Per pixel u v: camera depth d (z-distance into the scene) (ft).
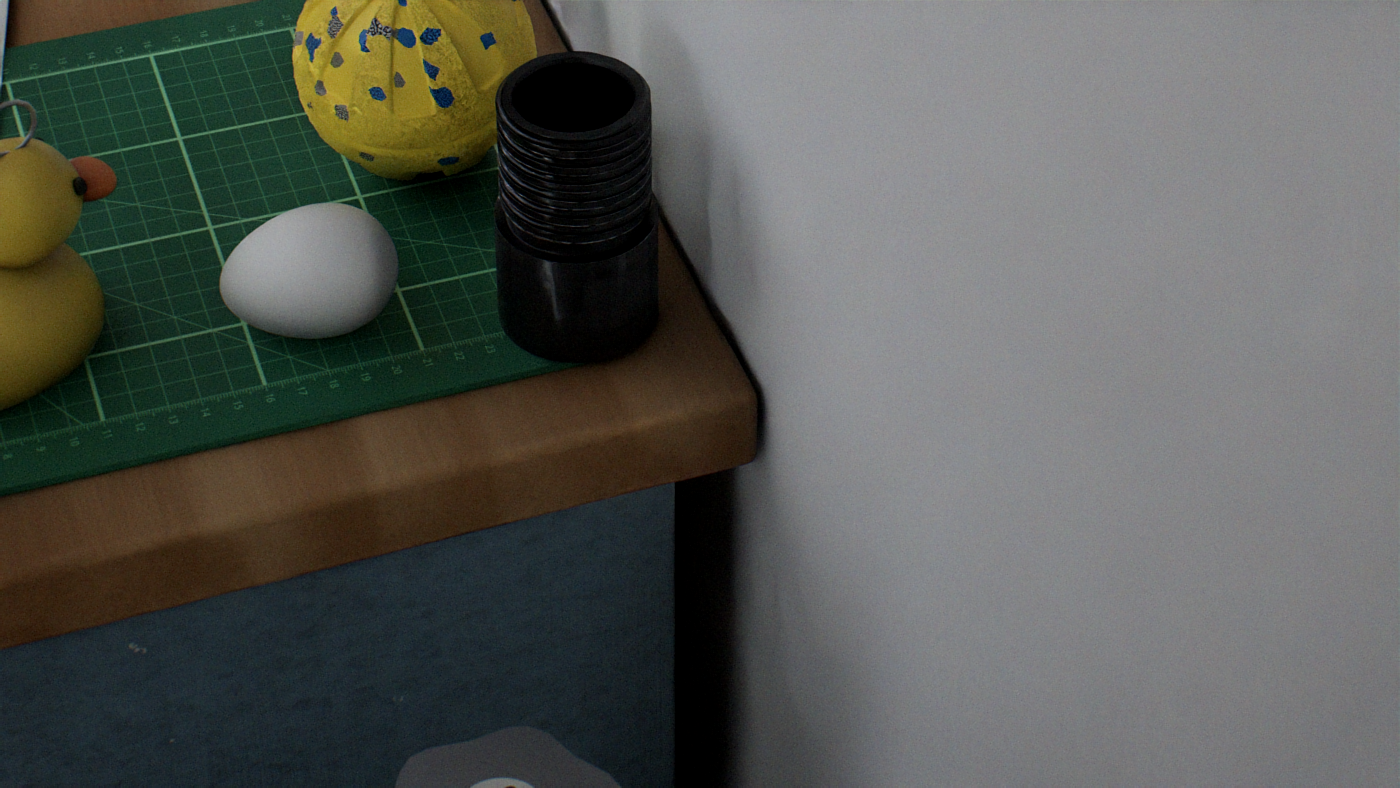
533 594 3.402
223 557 3.187
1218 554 2.324
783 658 3.471
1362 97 1.985
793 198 3.124
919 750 3.080
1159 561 2.431
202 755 3.362
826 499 3.210
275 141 3.641
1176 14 2.217
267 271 3.296
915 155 2.771
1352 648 2.145
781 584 3.423
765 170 3.193
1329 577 2.158
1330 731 2.203
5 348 3.227
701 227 3.453
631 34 3.572
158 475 3.219
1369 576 2.101
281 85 3.725
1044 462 2.619
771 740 3.582
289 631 3.309
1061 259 2.501
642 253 3.305
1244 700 2.330
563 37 3.868
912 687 3.063
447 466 3.234
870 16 2.812
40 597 3.133
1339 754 2.196
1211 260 2.239
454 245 3.495
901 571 3.027
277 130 3.657
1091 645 2.598
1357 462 2.086
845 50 2.893
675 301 3.437
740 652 3.636
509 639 3.426
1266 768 2.316
